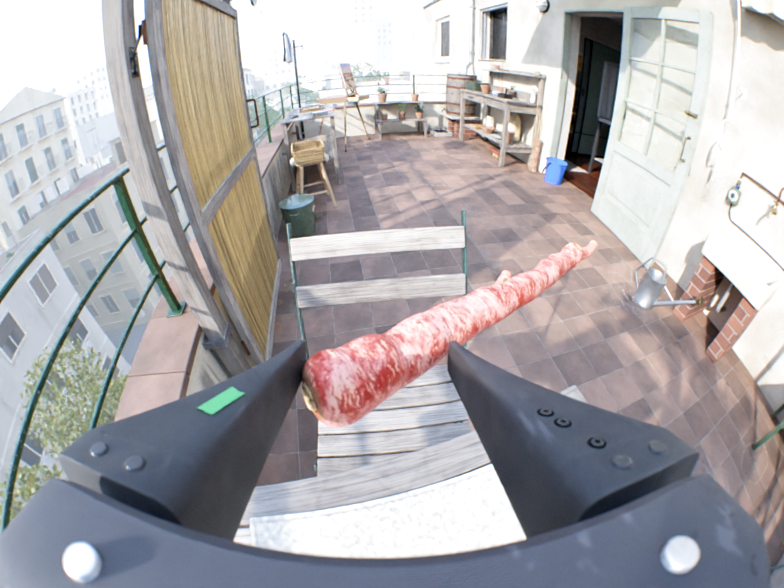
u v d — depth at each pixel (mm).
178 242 651
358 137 4678
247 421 68
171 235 625
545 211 2558
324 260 2007
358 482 364
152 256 732
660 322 1500
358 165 3486
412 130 4940
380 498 348
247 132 1220
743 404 937
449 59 4999
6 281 203
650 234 1830
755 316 1044
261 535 293
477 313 154
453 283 719
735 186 1059
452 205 2591
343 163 3575
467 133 4636
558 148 3130
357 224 2358
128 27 281
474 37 3841
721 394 1036
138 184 515
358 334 1528
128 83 358
